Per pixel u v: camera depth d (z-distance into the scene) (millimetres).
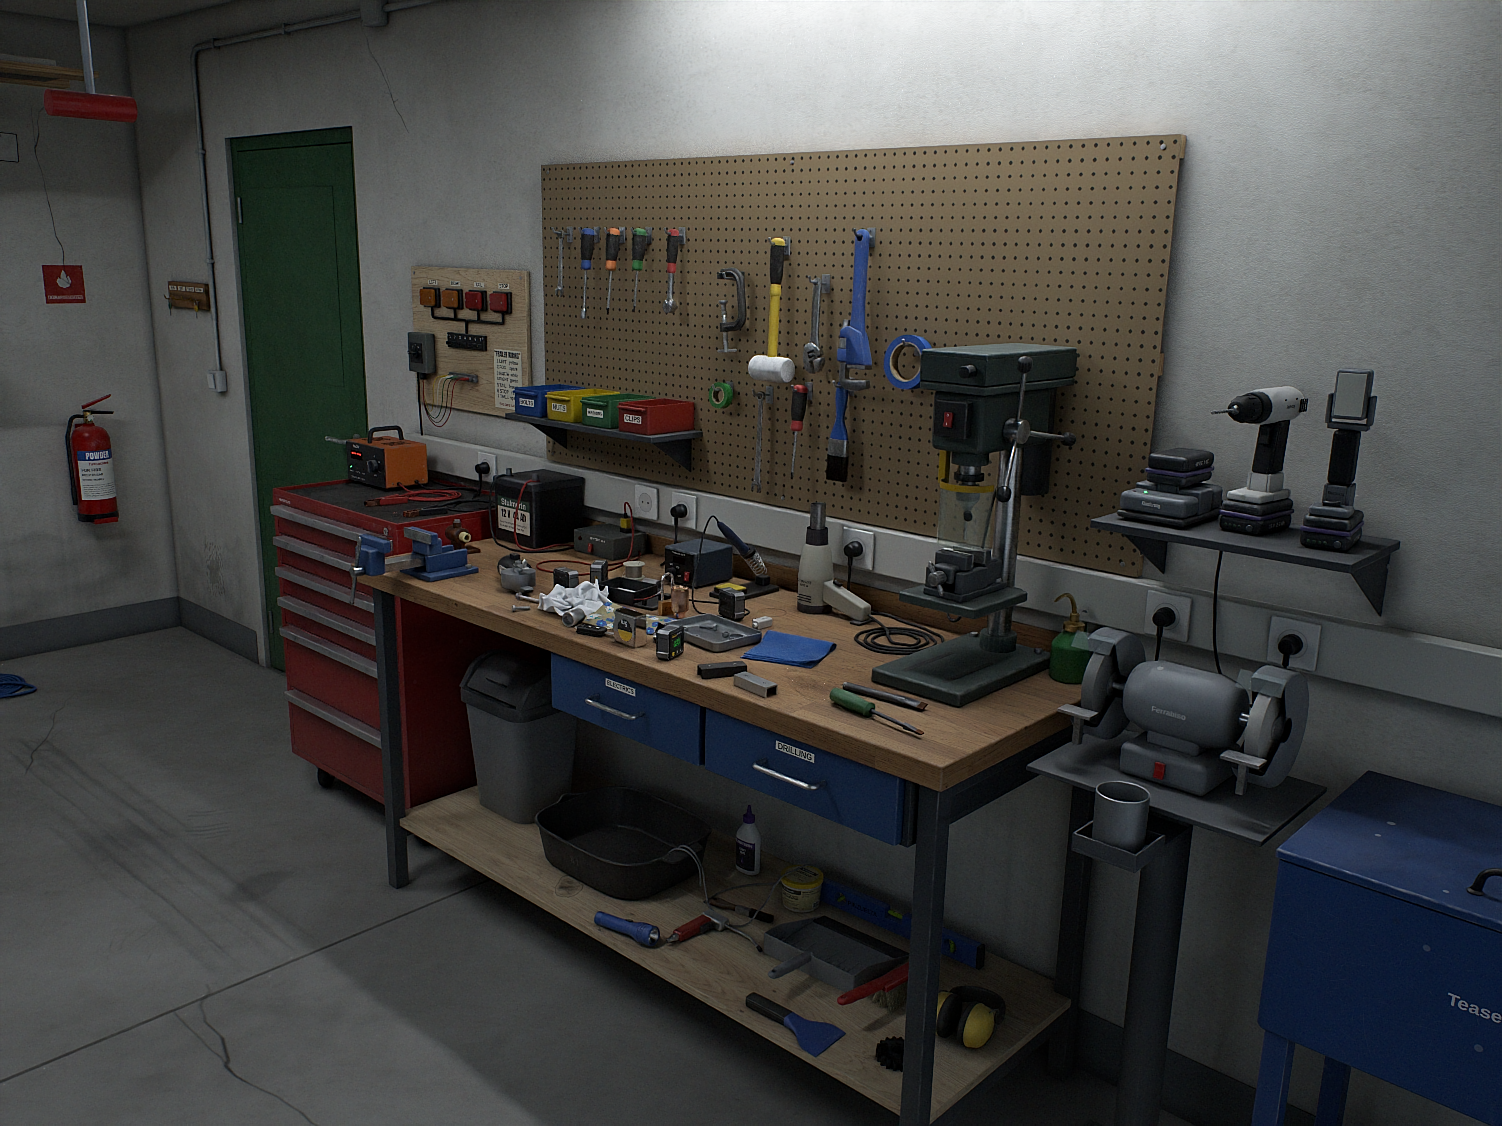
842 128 2686
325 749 3757
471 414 3798
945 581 2278
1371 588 2027
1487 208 1898
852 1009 2520
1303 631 2139
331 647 3581
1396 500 2054
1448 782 2071
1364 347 2049
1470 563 1995
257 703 4673
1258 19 2076
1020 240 2415
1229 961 2393
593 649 2525
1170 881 2086
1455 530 2001
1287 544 1983
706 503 3099
